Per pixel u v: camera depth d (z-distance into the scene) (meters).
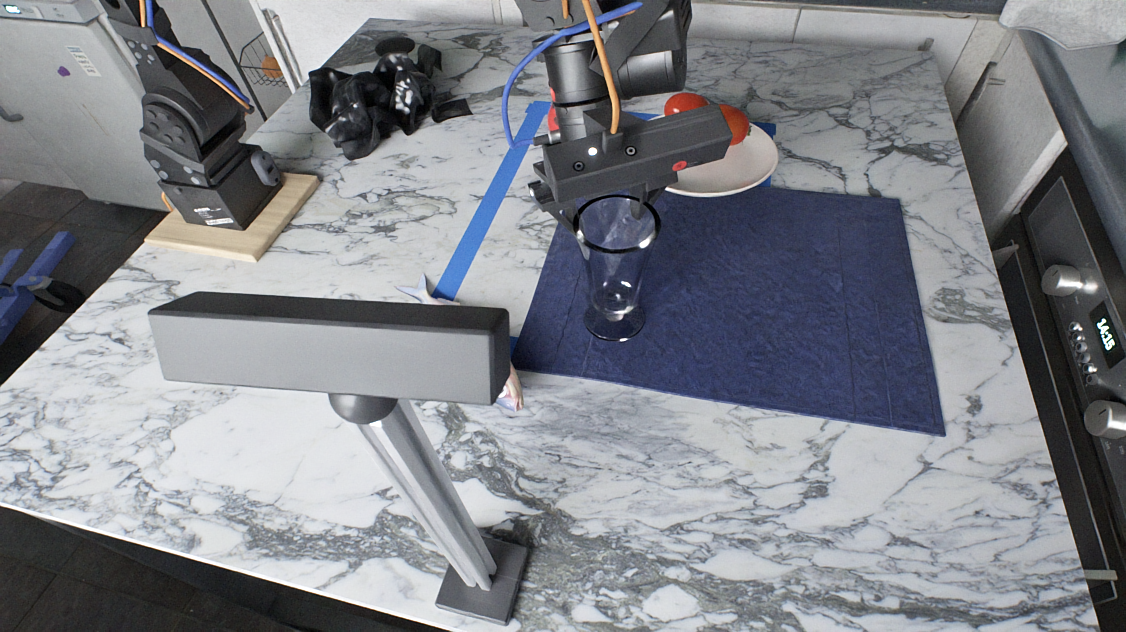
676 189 0.713
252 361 0.198
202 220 0.735
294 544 0.491
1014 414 0.532
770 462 0.515
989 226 0.934
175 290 0.691
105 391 0.603
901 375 0.559
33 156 2.088
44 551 1.369
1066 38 0.839
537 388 0.577
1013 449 0.510
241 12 1.925
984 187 0.974
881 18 1.034
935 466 0.504
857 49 0.963
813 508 0.487
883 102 0.861
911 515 0.479
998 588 0.441
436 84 0.964
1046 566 0.449
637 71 0.433
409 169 0.818
